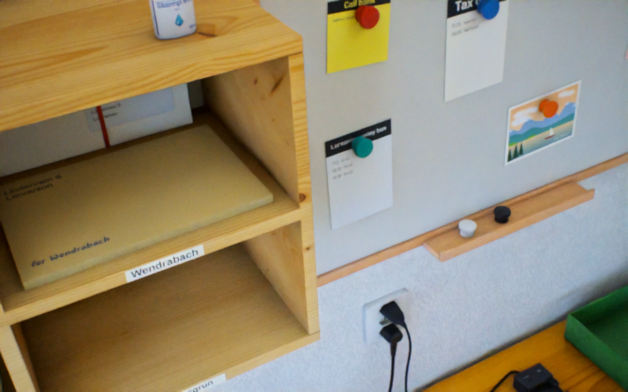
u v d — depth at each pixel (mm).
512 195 1214
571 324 1407
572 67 1130
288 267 758
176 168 725
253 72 672
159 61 556
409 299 1235
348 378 1260
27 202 687
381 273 1166
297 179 657
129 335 780
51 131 742
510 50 1046
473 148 1110
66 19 638
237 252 887
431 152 1069
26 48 589
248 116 723
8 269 620
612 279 1545
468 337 1382
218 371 733
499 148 1139
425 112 1024
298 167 649
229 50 567
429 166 1082
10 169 741
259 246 829
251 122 720
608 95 1209
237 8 642
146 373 735
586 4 1077
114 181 710
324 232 1042
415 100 1003
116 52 574
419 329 1292
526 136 1155
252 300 816
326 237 1049
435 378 1395
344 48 901
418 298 1246
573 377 1361
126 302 823
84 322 799
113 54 571
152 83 542
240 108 737
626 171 1369
